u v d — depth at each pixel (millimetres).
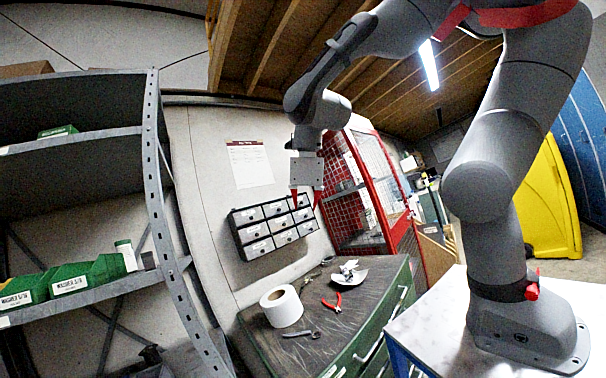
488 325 143
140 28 1360
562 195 434
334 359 280
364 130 1053
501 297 134
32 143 126
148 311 451
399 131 3400
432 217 2086
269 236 783
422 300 339
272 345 386
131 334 371
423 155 4569
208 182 795
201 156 810
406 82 1600
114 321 350
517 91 89
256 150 1036
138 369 296
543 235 586
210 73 892
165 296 515
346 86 1564
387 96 1867
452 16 113
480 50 958
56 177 221
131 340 364
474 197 134
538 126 79
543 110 71
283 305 480
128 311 403
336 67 213
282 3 550
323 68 219
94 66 939
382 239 896
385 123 2661
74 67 777
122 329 358
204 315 578
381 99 1950
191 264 617
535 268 582
